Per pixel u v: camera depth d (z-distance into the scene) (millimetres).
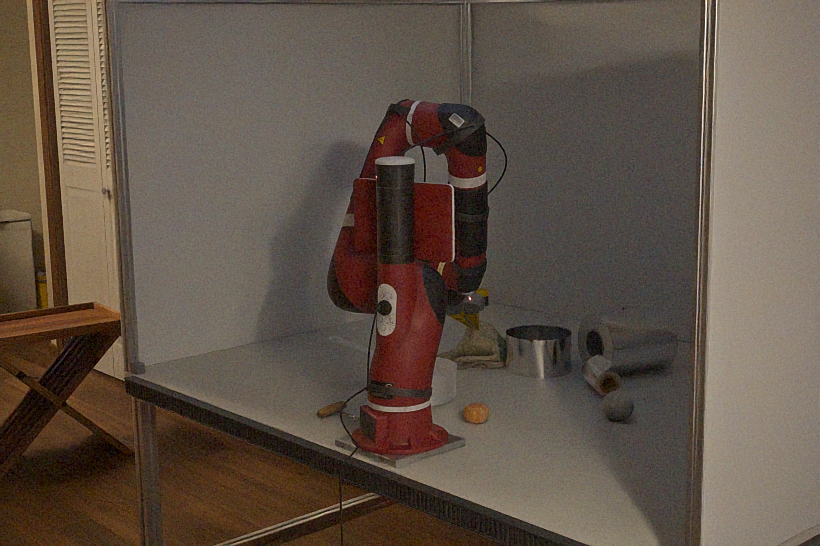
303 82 3619
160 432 5345
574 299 3850
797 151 2033
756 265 1995
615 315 3185
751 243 1976
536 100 3851
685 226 3506
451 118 2805
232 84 3455
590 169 3731
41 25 6165
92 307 5264
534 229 3932
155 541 3427
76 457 5045
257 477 4787
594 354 3236
